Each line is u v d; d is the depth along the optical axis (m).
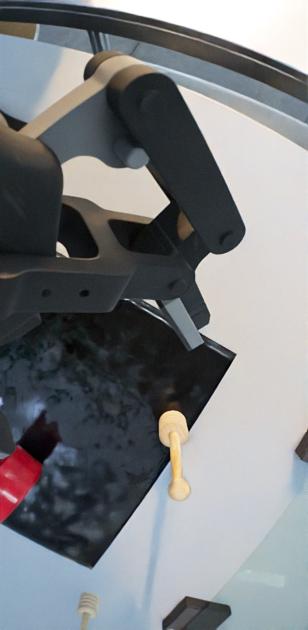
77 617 0.313
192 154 0.075
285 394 0.290
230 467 0.295
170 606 0.312
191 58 1.096
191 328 0.131
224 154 0.271
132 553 0.303
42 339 0.282
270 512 0.301
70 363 0.284
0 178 0.061
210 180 0.083
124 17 0.268
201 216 0.091
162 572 0.306
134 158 0.070
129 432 0.290
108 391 0.287
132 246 0.114
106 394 0.287
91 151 0.073
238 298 0.282
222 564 0.306
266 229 0.277
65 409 0.288
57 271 0.077
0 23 0.807
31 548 0.302
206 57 0.308
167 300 0.115
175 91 0.061
